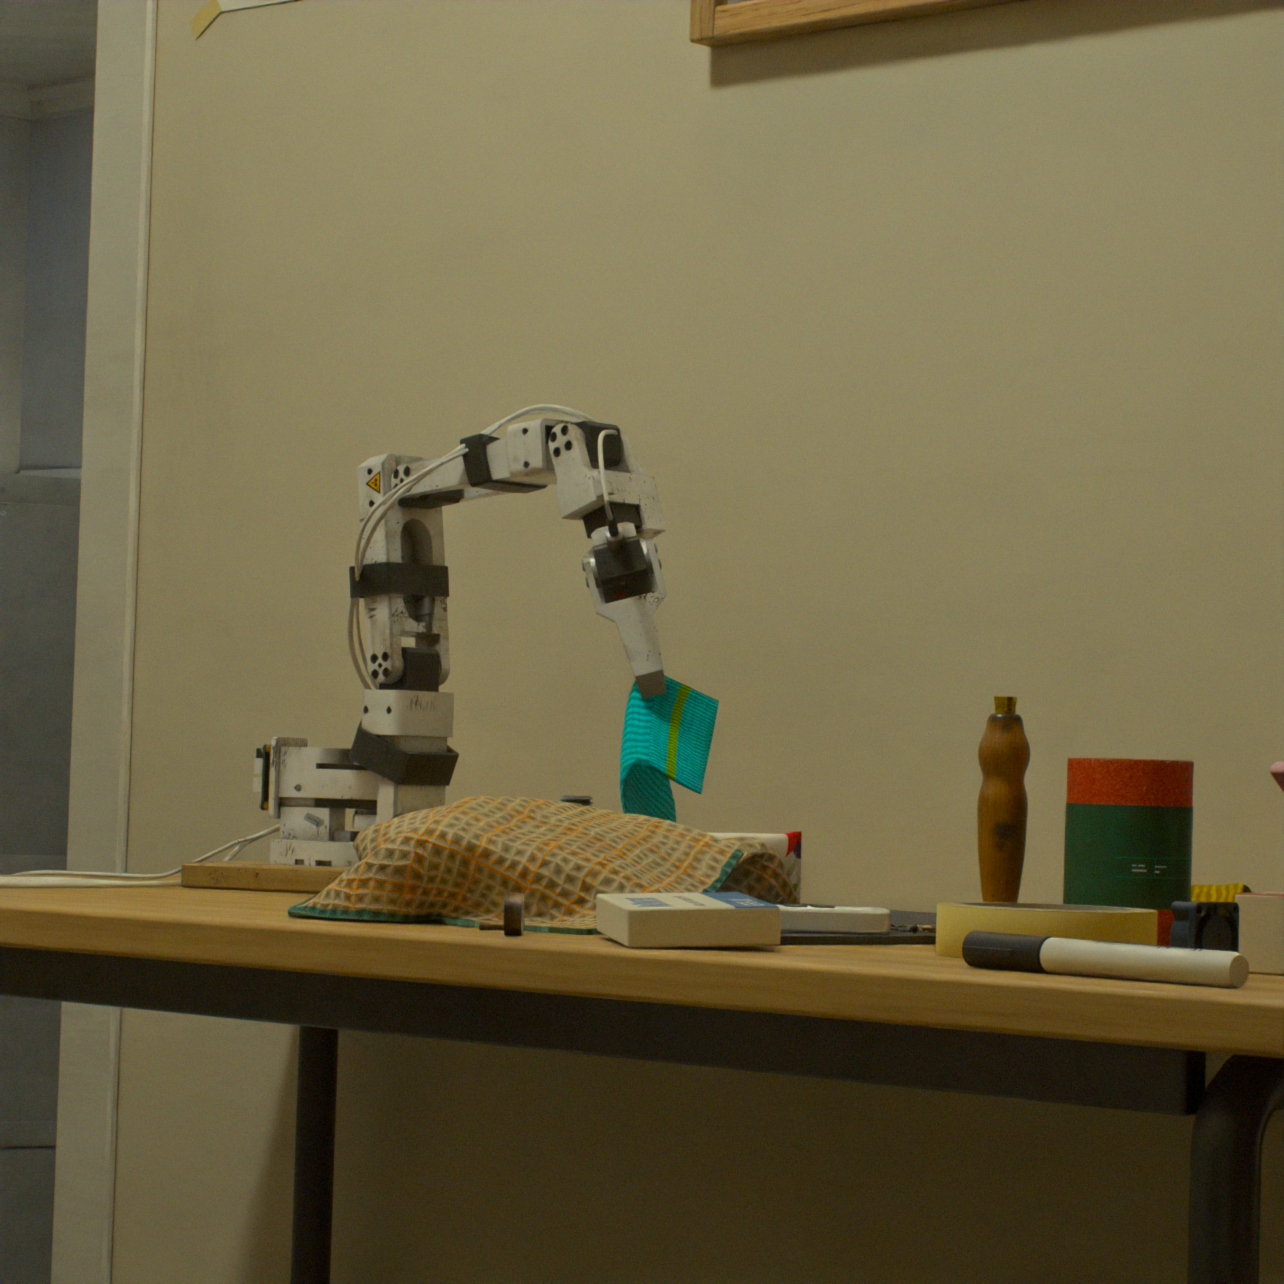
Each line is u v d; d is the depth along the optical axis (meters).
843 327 2.352
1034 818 2.232
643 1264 2.432
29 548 3.293
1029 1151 2.224
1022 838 1.791
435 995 1.777
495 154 2.573
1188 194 2.177
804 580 2.364
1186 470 2.169
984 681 2.262
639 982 1.630
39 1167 3.287
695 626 2.426
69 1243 2.820
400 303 2.632
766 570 2.386
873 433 2.331
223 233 2.767
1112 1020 1.458
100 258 2.849
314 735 2.673
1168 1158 2.156
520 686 2.533
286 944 1.789
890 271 2.328
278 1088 2.682
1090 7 2.231
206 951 1.829
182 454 2.788
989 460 2.268
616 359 2.486
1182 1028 1.435
